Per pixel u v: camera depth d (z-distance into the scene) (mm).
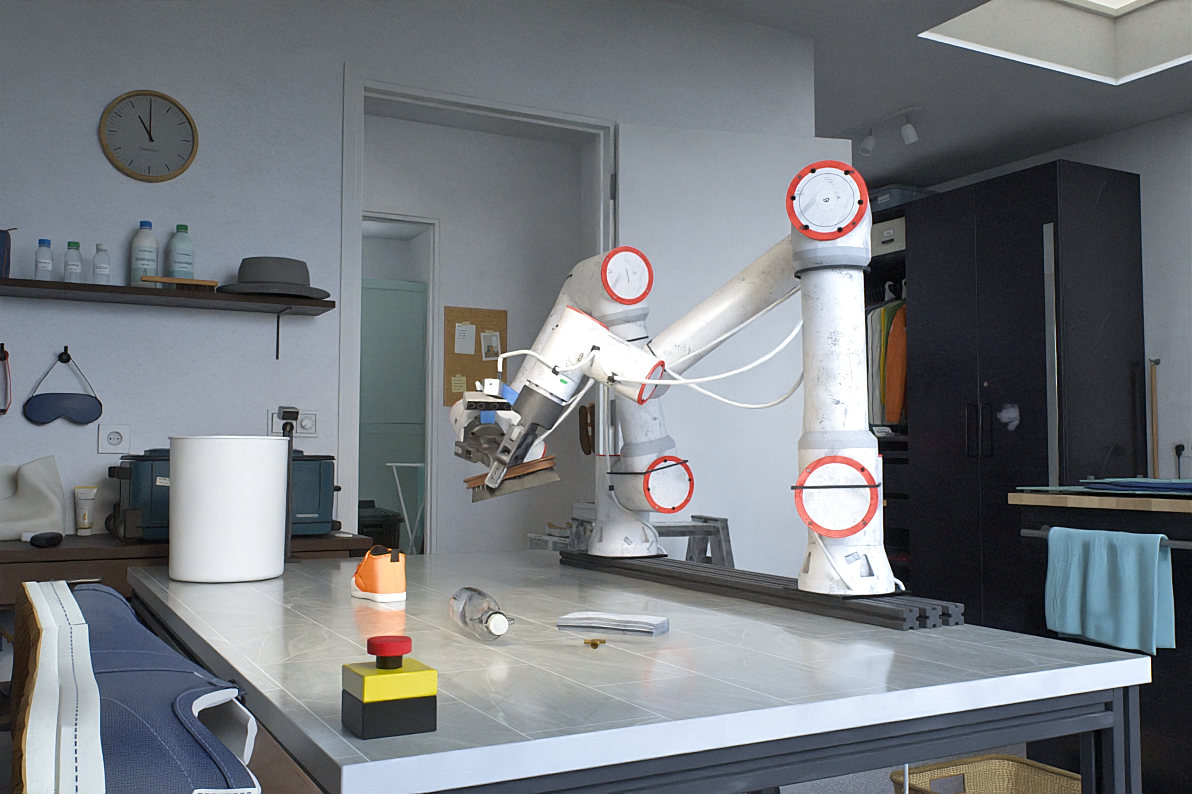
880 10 4028
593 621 1504
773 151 3876
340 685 1155
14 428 2900
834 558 1663
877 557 1669
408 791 880
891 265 6424
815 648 1385
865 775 3252
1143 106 5122
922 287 5843
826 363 1562
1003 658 1319
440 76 3526
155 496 2625
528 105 3659
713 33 4050
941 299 5720
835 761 1104
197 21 3175
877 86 4854
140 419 3048
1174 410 5203
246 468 2097
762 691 1130
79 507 2905
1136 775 1325
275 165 3261
